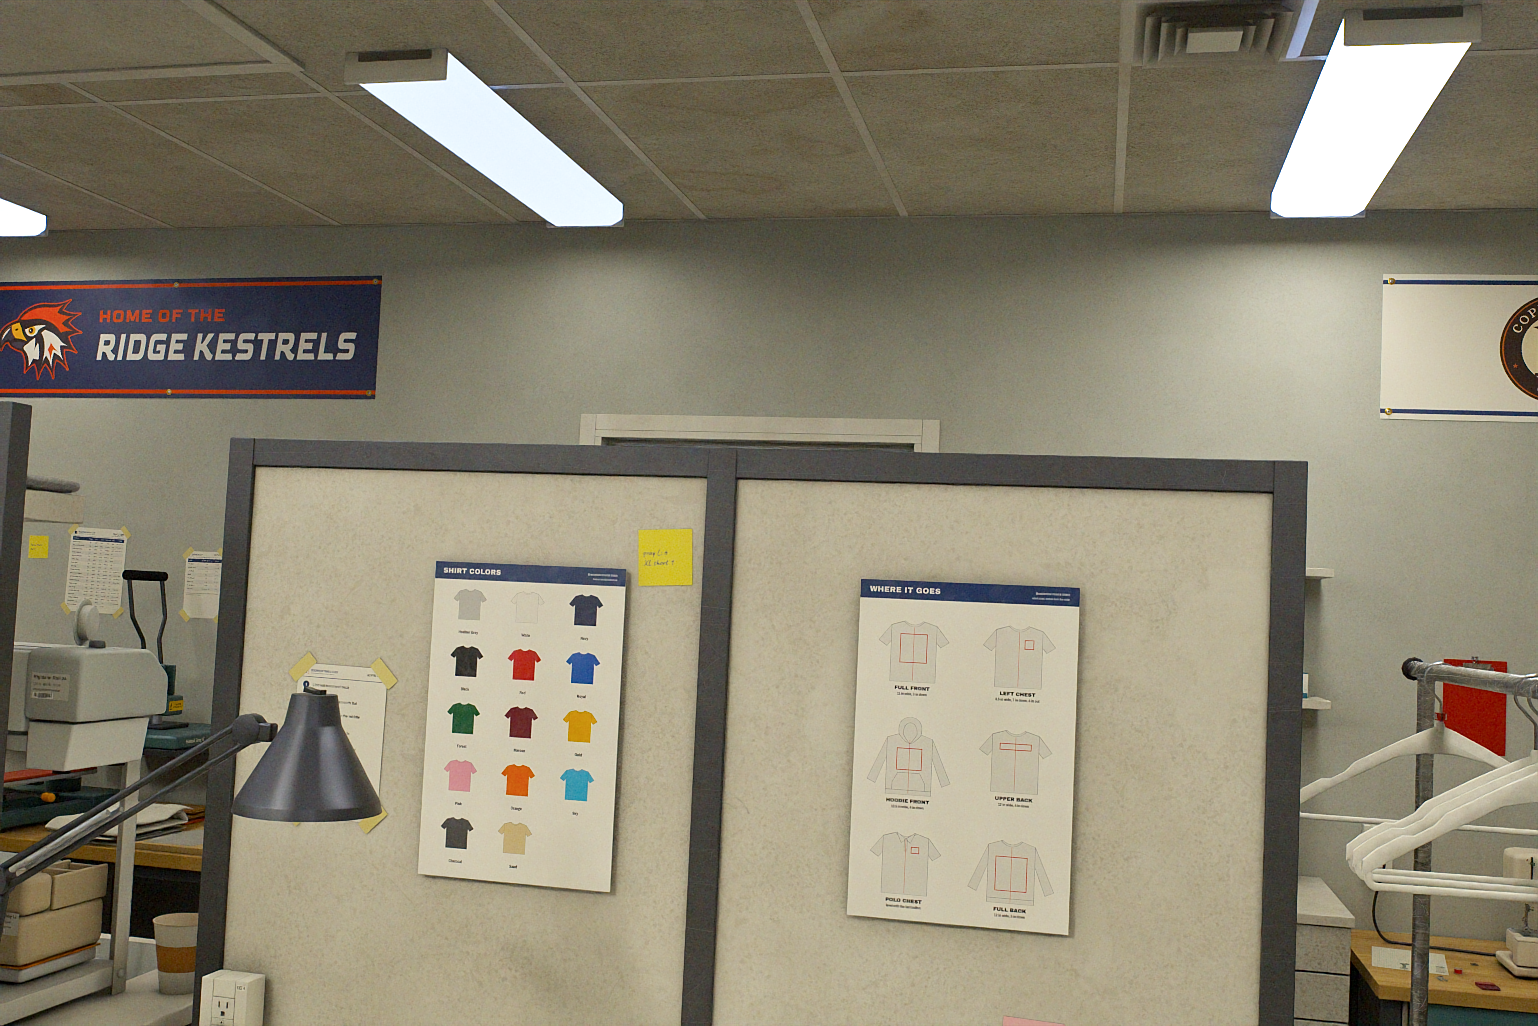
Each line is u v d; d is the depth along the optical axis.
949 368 4.243
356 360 4.668
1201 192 3.912
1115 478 1.845
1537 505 3.864
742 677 1.941
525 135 3.558
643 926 1.946
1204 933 1.788
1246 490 1.808
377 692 2.055
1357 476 3.971
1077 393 4.156
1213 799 1.797
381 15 2.954
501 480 2.038
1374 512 3.954
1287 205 3.769
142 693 2.081
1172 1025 1.788
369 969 2.030
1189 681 1.813
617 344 4.476
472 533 2.042
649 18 2.911
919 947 1.864
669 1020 1.929
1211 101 3.224
